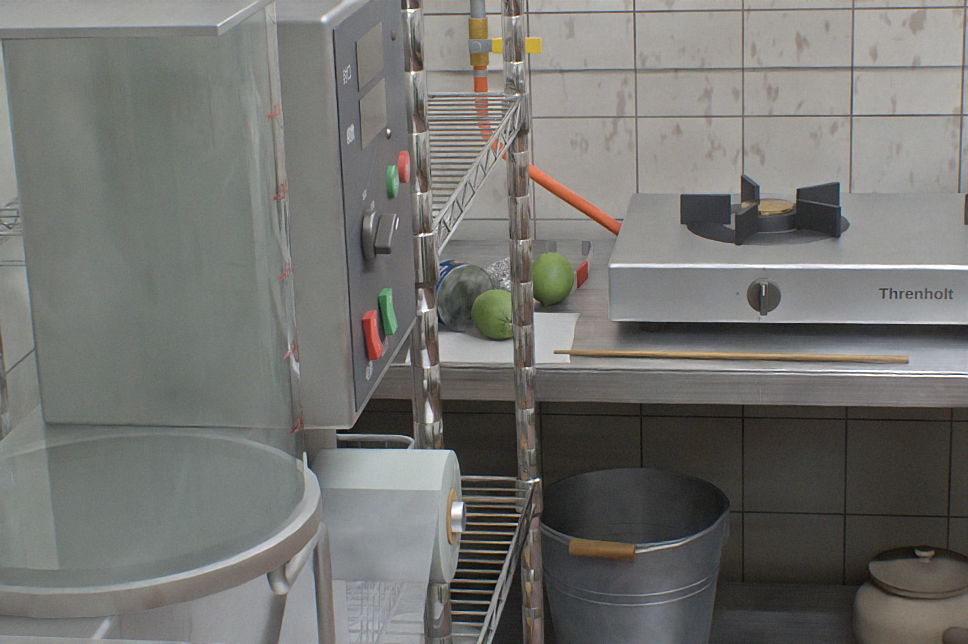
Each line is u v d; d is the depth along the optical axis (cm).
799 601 298.6
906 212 267.3
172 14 103.8
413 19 162.9
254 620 139.9
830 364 239.5
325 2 134.9
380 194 145.1
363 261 139.8
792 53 283.6
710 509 279.5
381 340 145.9
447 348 250.3
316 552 133.6
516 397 234.4
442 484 150.2
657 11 284.6
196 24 100.4
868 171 287.4
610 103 289.9
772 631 289.6
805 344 246.9
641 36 286.0
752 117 287.5
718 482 304.8
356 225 137.5
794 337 249.7
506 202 296.6
